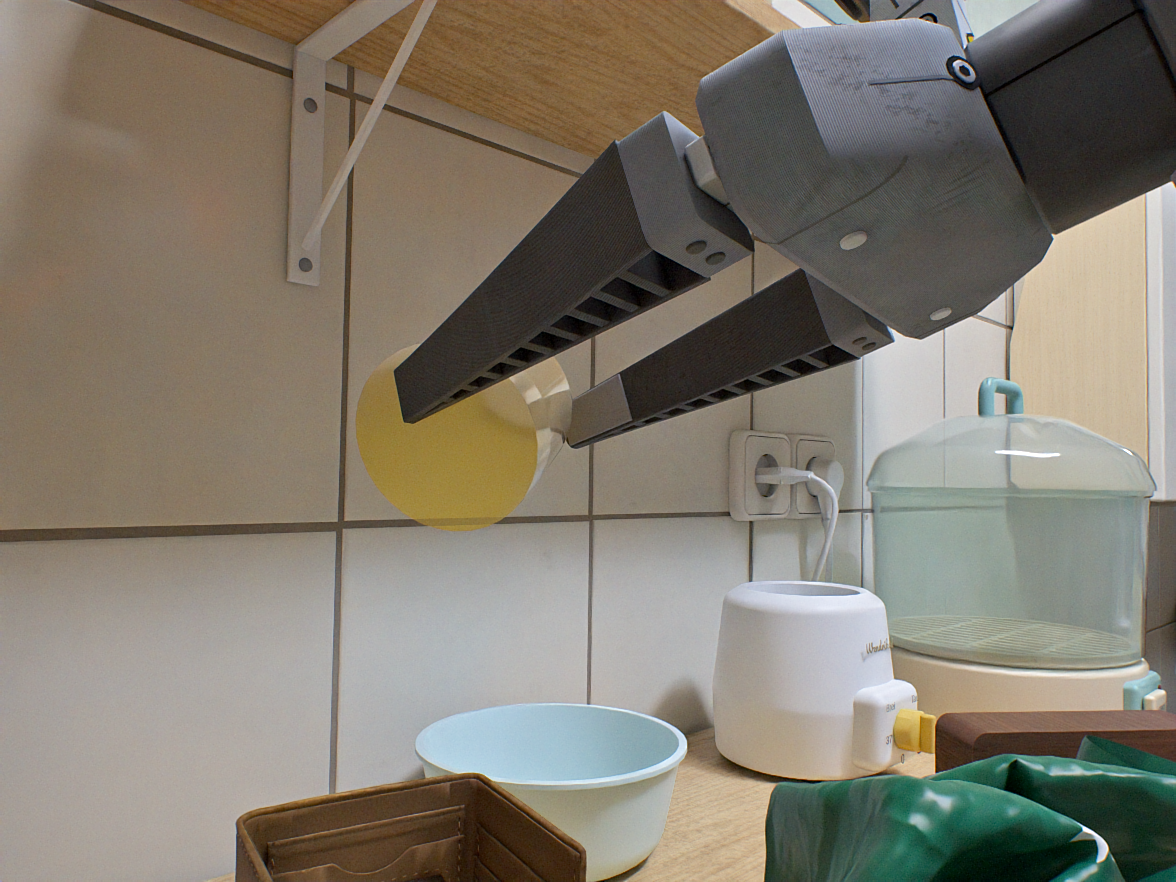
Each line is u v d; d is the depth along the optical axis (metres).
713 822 0.521
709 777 0.600
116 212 0.422
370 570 0.515
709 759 0.639
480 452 0.573
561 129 0.594
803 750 0.582
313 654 0.488
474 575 0.568
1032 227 0.203
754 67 0.169
